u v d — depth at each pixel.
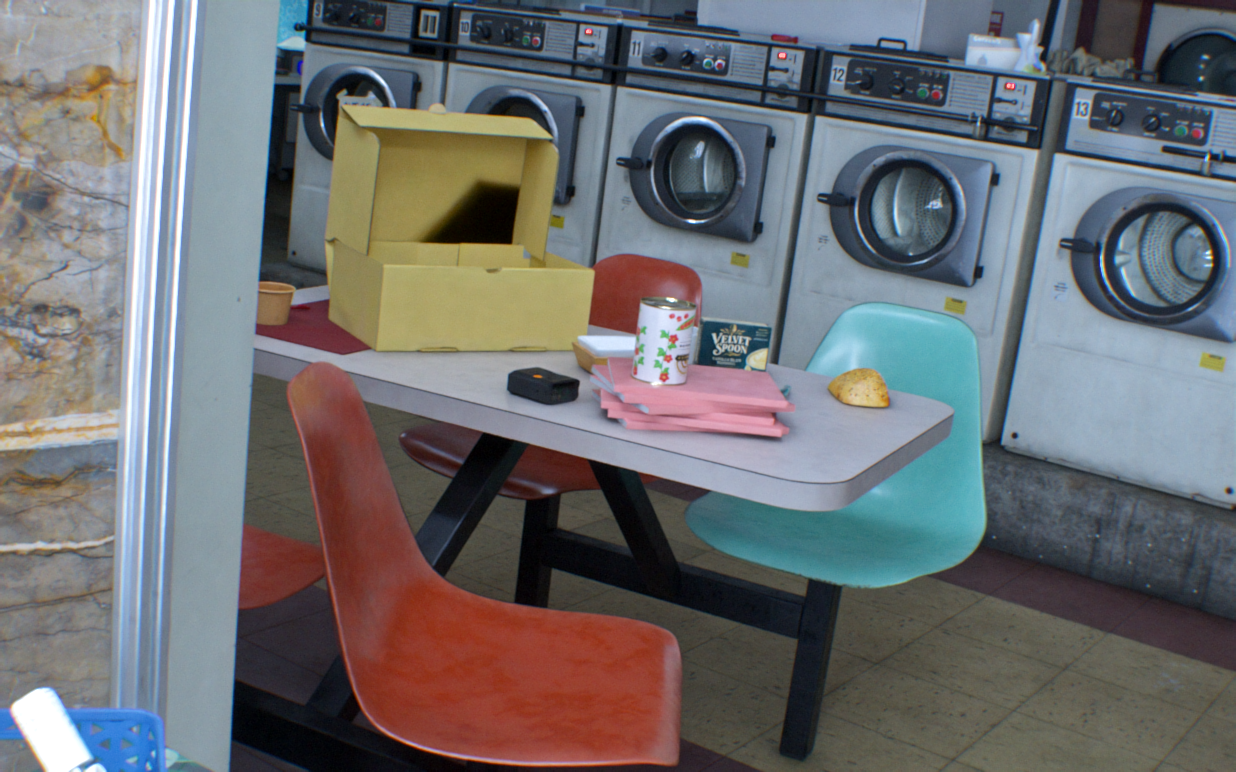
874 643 3.303
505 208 2.618
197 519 1.417
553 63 4.824
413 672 1.891
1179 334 3.831
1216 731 3.029
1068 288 3.982
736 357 2.371
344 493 1.884
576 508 3.982
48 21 0.913
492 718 1.797
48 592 1.019
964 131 4.079
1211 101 3.688
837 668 3.146
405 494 3.931
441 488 4.014
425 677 1.889
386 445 4.338
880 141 4.234
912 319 2.784
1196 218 3.741
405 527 2.035
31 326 0.958
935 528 2.667
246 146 1.356
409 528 2.045
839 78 4.268
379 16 5.218
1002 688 3.135
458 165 2.549
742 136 4.442
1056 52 5.430
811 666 2.673
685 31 4.522
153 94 0.978
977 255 4.085
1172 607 3.743
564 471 2.800
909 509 2.729
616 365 2.129
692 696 2.935
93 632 1.060
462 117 2.503
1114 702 3.123
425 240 2.567
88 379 1.005
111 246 0.994
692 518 2.544
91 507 1.033
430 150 2.516
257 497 3.770
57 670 1.041
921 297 4.227
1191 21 8.860
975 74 4.039
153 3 0.960
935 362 2.750
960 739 2.874
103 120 0.965
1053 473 3.964
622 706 1.827
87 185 0.967
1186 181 3.759
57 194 0.950
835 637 3.312
